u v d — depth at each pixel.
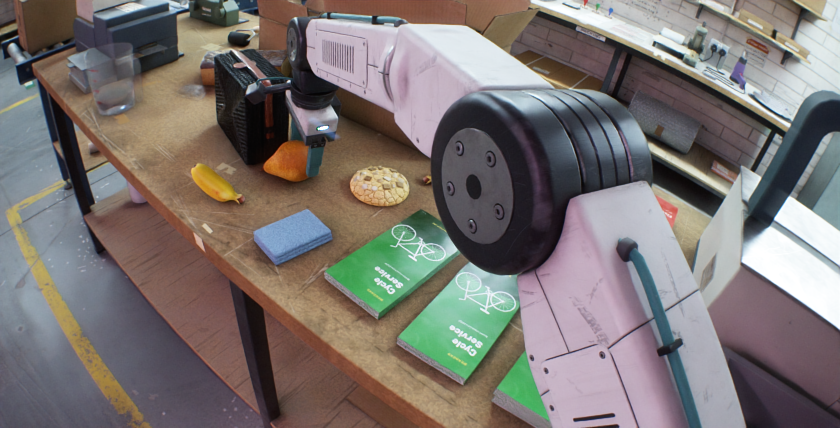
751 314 0.481
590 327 0.219
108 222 1.507
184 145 0.826
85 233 1.719
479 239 0.268
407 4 0.737
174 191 0.720
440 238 0.709
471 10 0.944
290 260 0.647
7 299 1.356
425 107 0.326
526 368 0.529
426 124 0.330
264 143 0.781
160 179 0.738
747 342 0.499
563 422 0.246
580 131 0.232
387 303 0.597
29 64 1.144
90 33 1.020
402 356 0.555
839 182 2.033
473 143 0.253
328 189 0.784
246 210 0.712
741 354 0.512
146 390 1.268
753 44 2.409
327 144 0.892
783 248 0.505
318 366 1.239
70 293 1.470
